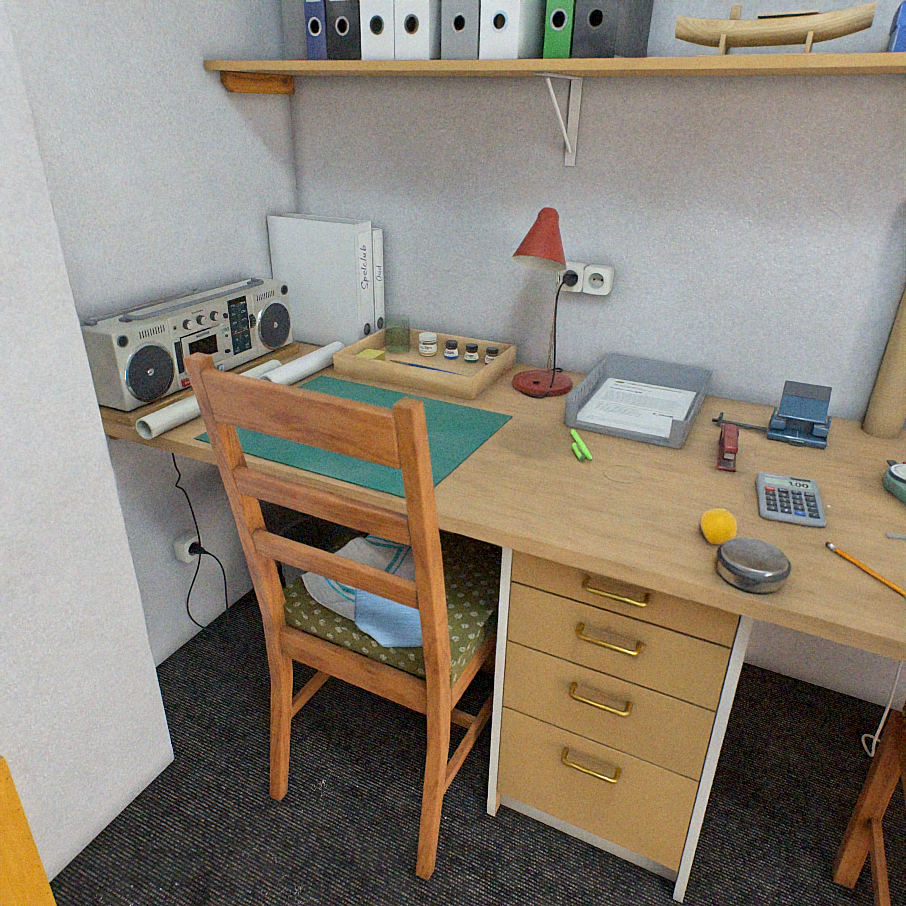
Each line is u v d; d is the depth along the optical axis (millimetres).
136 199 1541
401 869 1413
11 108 1016
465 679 1327
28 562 1188
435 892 1374
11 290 1067
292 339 1930
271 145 1879
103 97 1426
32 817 1311
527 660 1301
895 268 1445
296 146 1950
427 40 1394
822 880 1414
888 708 1667
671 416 1550
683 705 1184
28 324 1101
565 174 1659
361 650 1325
